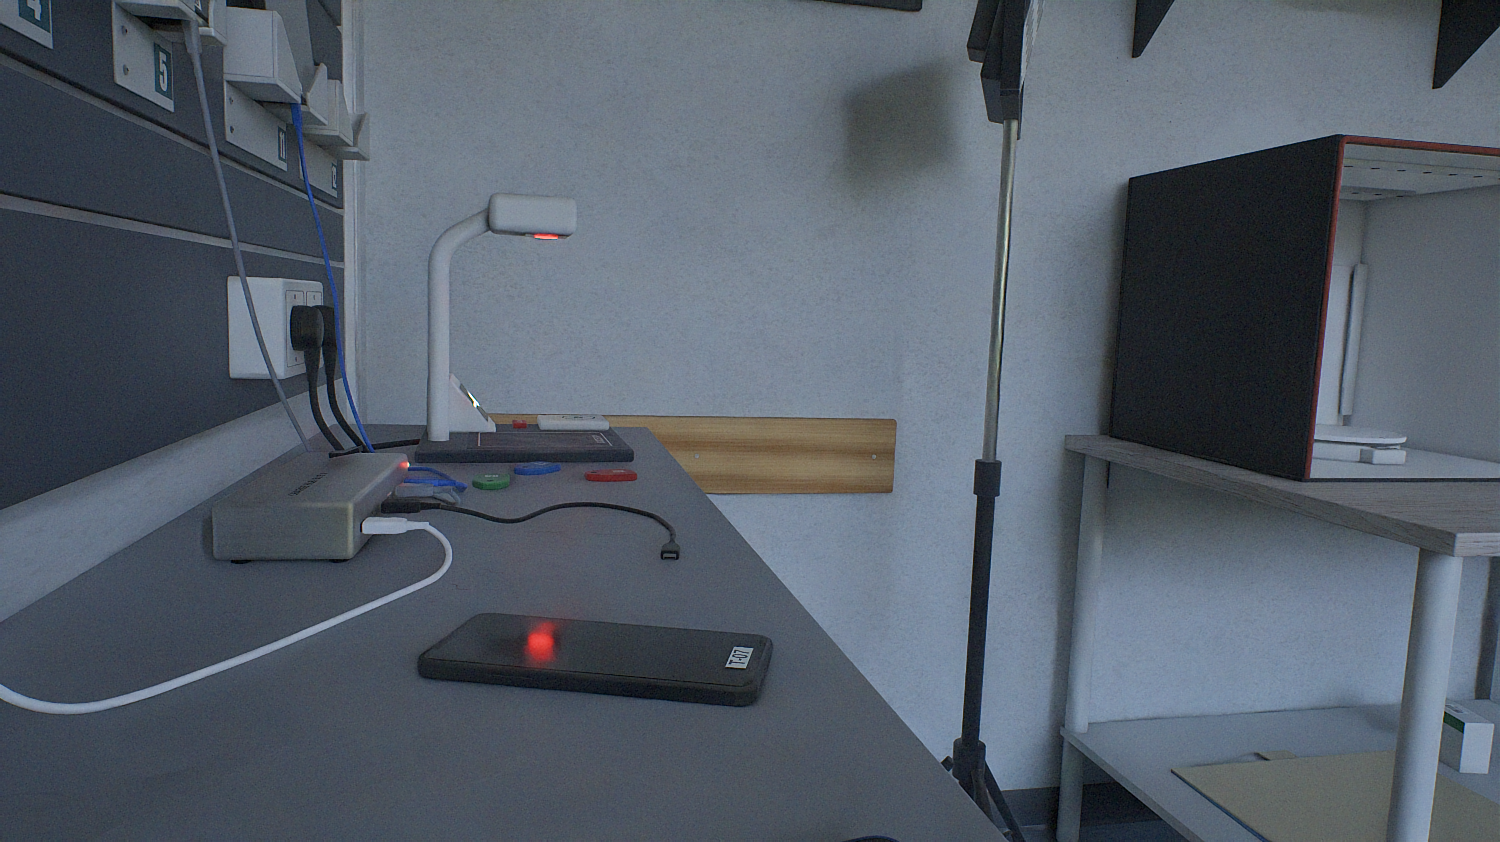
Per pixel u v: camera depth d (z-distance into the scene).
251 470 0.903
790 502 1.675
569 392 1.573
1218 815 1.492
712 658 0.434
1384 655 1.982
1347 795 1.555
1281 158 1.351
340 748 0.353
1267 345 1.373
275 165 0.892
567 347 1.564
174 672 0.417
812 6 1.581
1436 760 1.083
